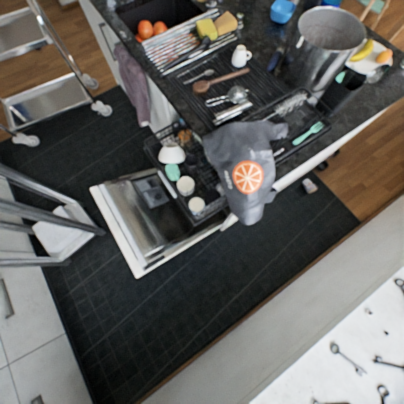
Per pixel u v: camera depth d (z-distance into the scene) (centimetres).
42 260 116.9
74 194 161.7
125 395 119.9
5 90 197.9
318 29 76.4
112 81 199.8
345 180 162.4
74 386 106.8
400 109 184.2
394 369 66.6
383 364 66.3
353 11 229.0
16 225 121.2
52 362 103.4
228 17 85.5
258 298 135.7
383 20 223.4
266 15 93.0
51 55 212.7
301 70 72.3
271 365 73.4
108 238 150.0
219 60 83.3
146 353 126.5
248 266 142.4
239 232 150.2
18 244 128.4
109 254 146.2
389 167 165.6
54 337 112.9
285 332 89.7
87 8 123.6
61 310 135.0
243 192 64.2
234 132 60.6
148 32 103.2
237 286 138.2
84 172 167.8
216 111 75.4
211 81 75.0
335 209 154.8
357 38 69.0
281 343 84.6
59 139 178.7
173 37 85.9
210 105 75.2
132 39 89.0
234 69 82.1
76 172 168.0
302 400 64.3
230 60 83.2
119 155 172.6
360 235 134.6
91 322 132.4
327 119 73.8
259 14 93.3
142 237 102.0
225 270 141.6
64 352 113.2
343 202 156.5
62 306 135.7
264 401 64.3
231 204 71.9
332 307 84.8
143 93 105.4
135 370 123.7
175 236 112.4
